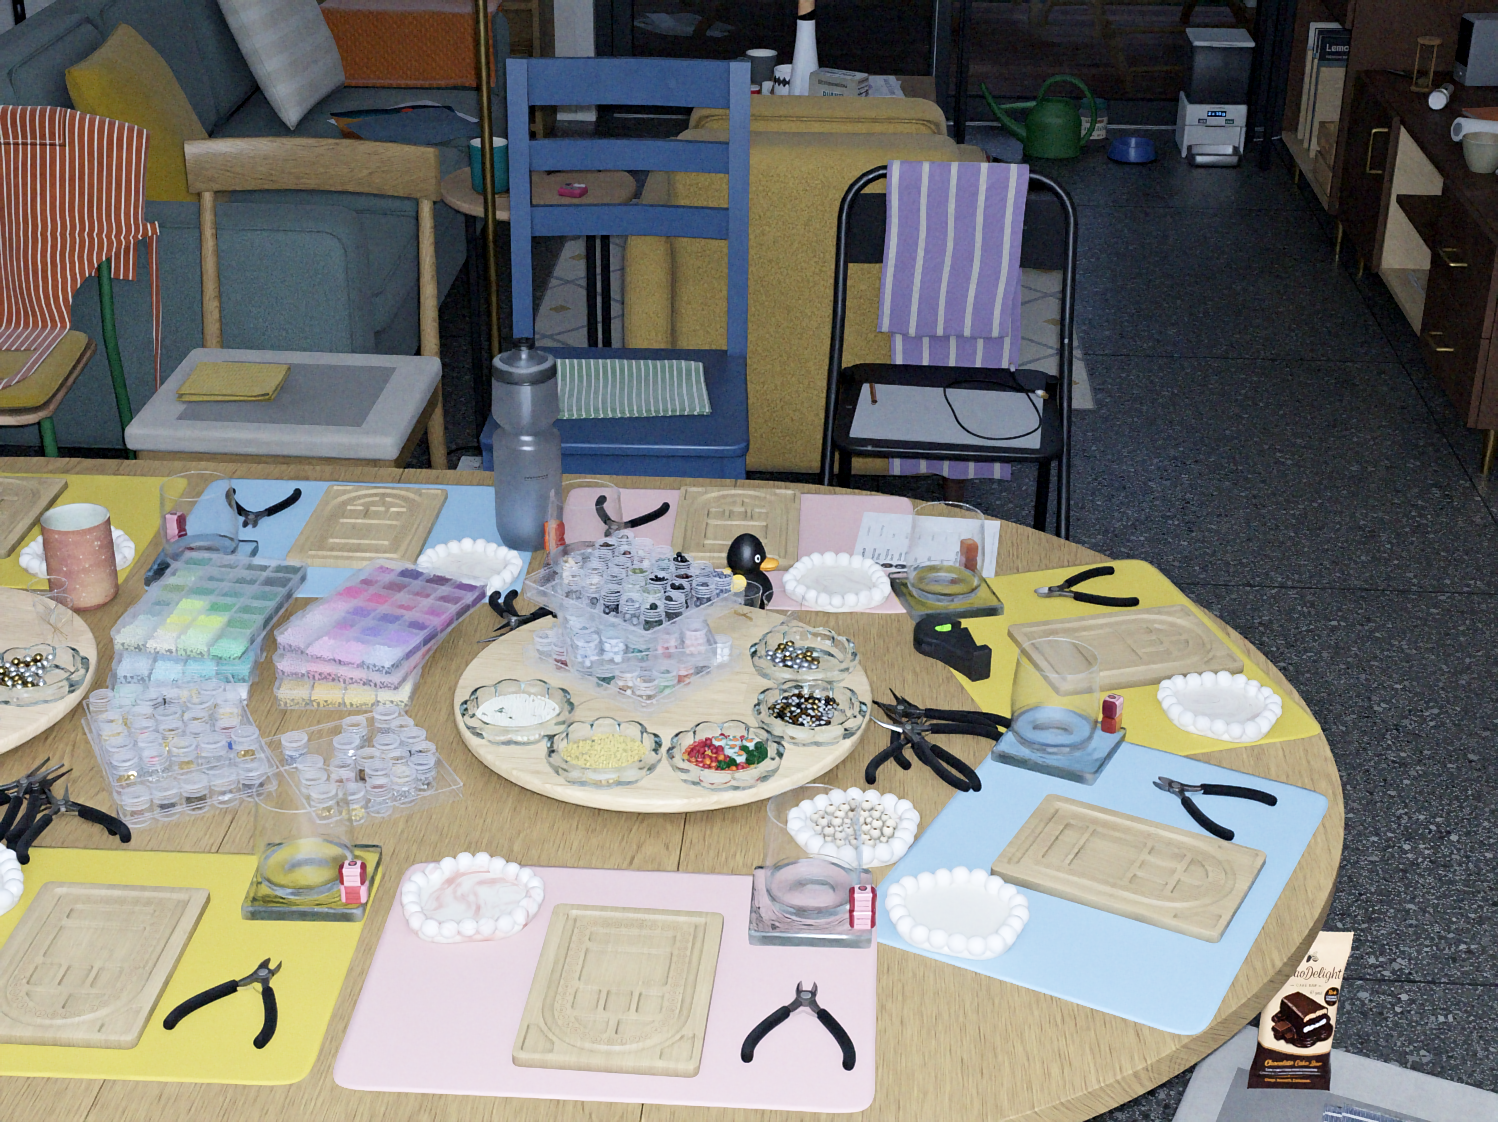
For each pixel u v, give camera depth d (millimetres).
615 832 1948
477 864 1875
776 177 3945
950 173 3719
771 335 4073
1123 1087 1663
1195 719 2103
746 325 3839
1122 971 1771
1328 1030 2062
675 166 3766
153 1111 1612
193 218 4068
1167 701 2132
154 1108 1615
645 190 4286
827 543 2482
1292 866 1909
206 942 1795
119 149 3799
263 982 1736
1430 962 3057
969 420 3593
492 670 2136
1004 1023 1712
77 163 3808
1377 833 3347
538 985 1730
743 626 2223
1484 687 3759
